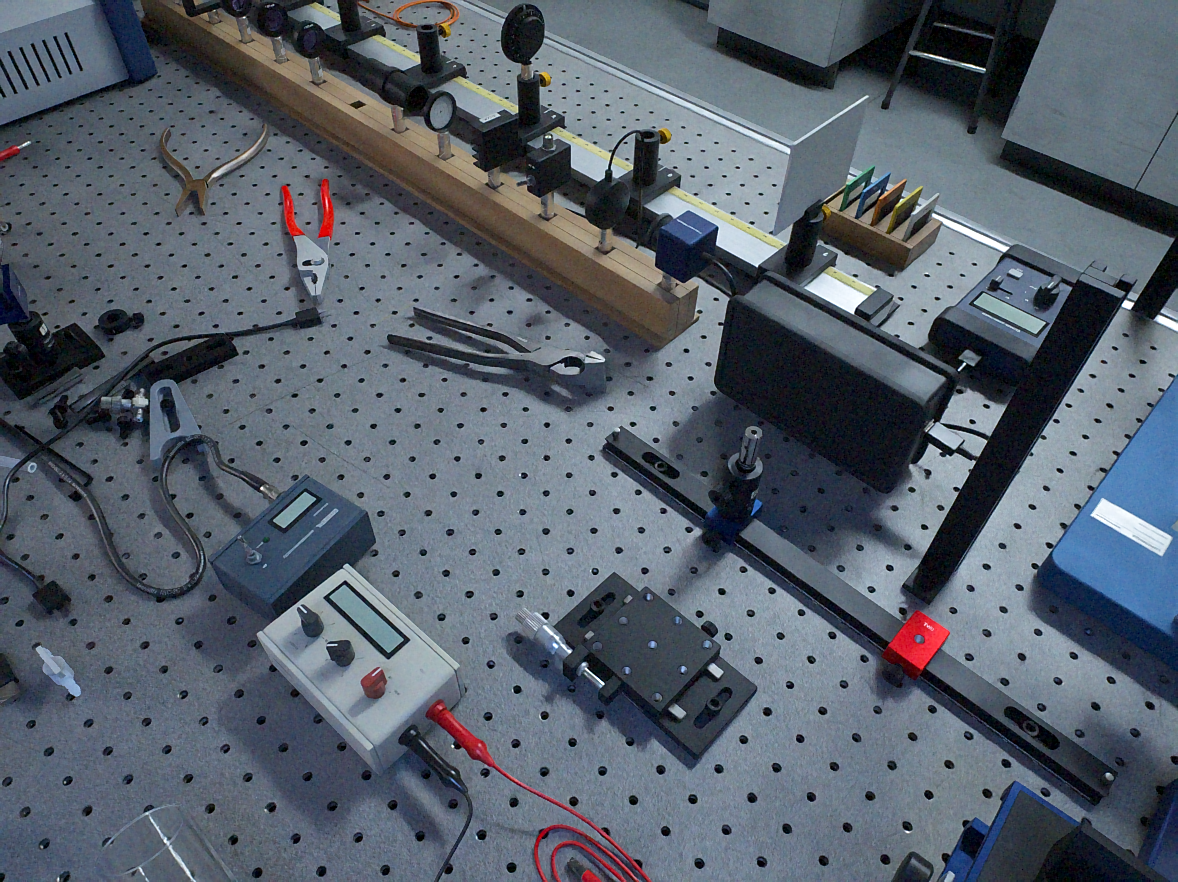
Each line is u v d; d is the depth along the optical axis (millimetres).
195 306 797
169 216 890
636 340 775
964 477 676
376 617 536
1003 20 2564
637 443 680
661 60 3100
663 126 1026
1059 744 524
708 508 638
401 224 887
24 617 582
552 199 806
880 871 485
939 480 673
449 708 537
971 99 2943
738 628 585
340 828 496
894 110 2884
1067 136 2448
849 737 536
